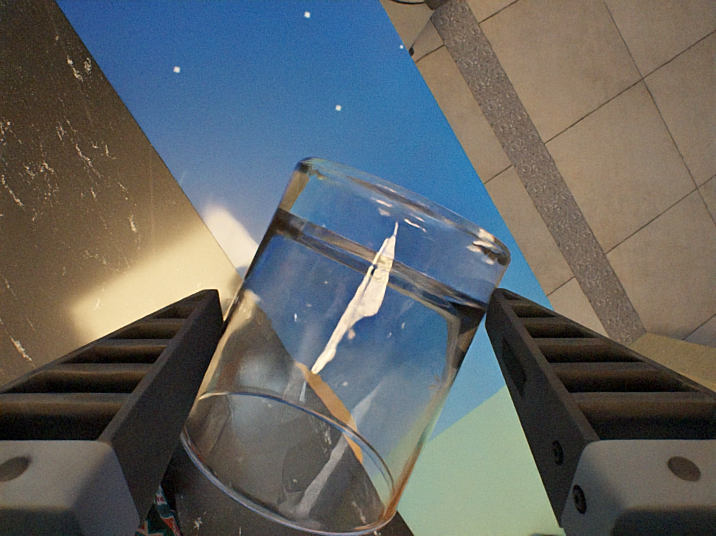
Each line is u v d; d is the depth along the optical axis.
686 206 1.443
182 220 0.351
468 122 1.297
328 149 0.371
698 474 0.070
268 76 0.360
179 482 0.360
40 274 0.335
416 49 1.259
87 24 0.335
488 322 0.136
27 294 0.334
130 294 0.347
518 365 0.109
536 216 1.350
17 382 0.093
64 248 0.337
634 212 1.410
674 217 1.437
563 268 1.375
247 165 0.360
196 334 0.117
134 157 0.343
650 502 0.066
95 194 0.339
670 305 1.450
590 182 1.377
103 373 0.097
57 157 0.333
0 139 0.326
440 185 0.390
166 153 0.349
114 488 0.078
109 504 0.077
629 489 0.068
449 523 0.407
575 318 1.390
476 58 1.292
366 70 0.374
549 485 0.092
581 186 1.372
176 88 0.348
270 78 0.360
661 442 0.076
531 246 1.352
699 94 1.432
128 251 0.345
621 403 0.086
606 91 1.372
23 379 0.093
